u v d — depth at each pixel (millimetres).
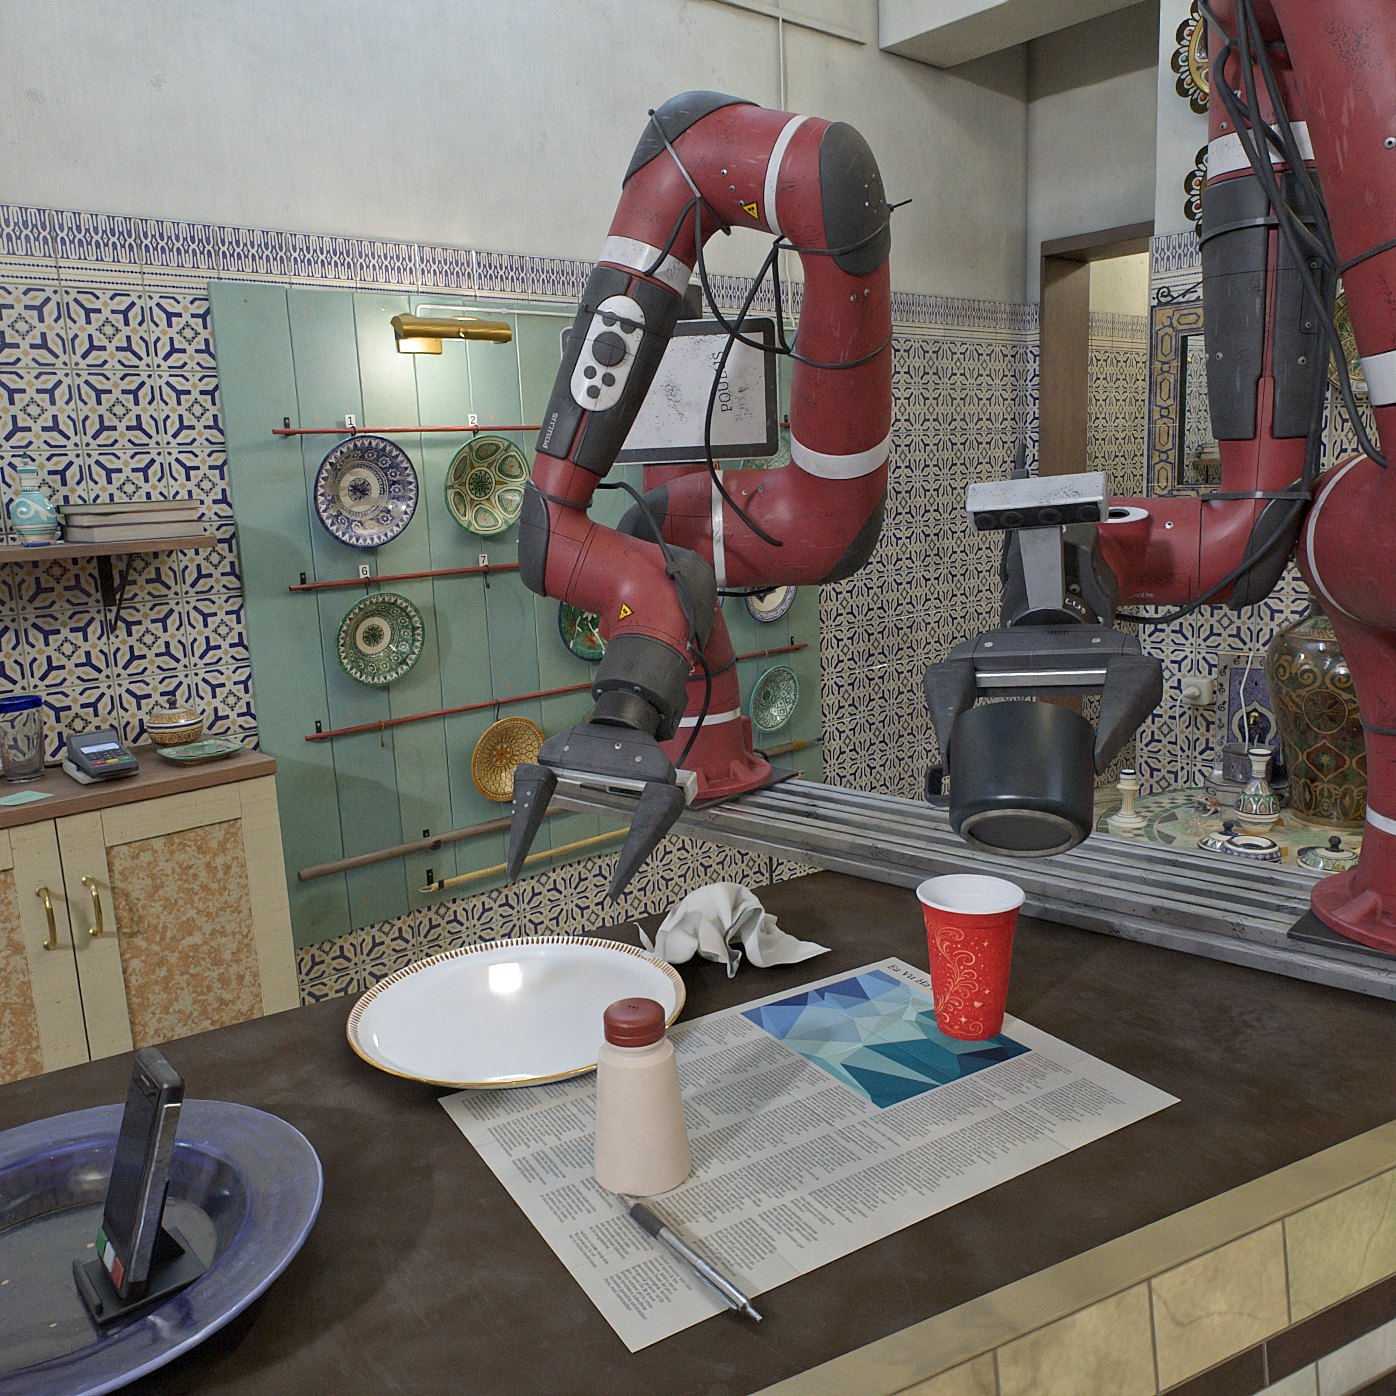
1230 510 889
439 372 2753
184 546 2213
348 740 2704
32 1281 648
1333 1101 795
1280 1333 540
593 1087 854
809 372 1170
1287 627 2549
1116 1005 946
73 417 2277
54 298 2234
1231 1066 845
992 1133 774
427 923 2916
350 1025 930
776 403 1400
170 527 2215
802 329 1149
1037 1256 654
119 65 2270
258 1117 747
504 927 3069
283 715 2596
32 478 2188
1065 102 4060
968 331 4070
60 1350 595
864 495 1274
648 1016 719
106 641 2360
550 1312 627
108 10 2247
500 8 2784
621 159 3056
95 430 2305
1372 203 679
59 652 2306
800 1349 593
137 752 2357
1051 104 4099
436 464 2773
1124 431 4811
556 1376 583
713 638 1443
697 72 3187
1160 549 908
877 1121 794
